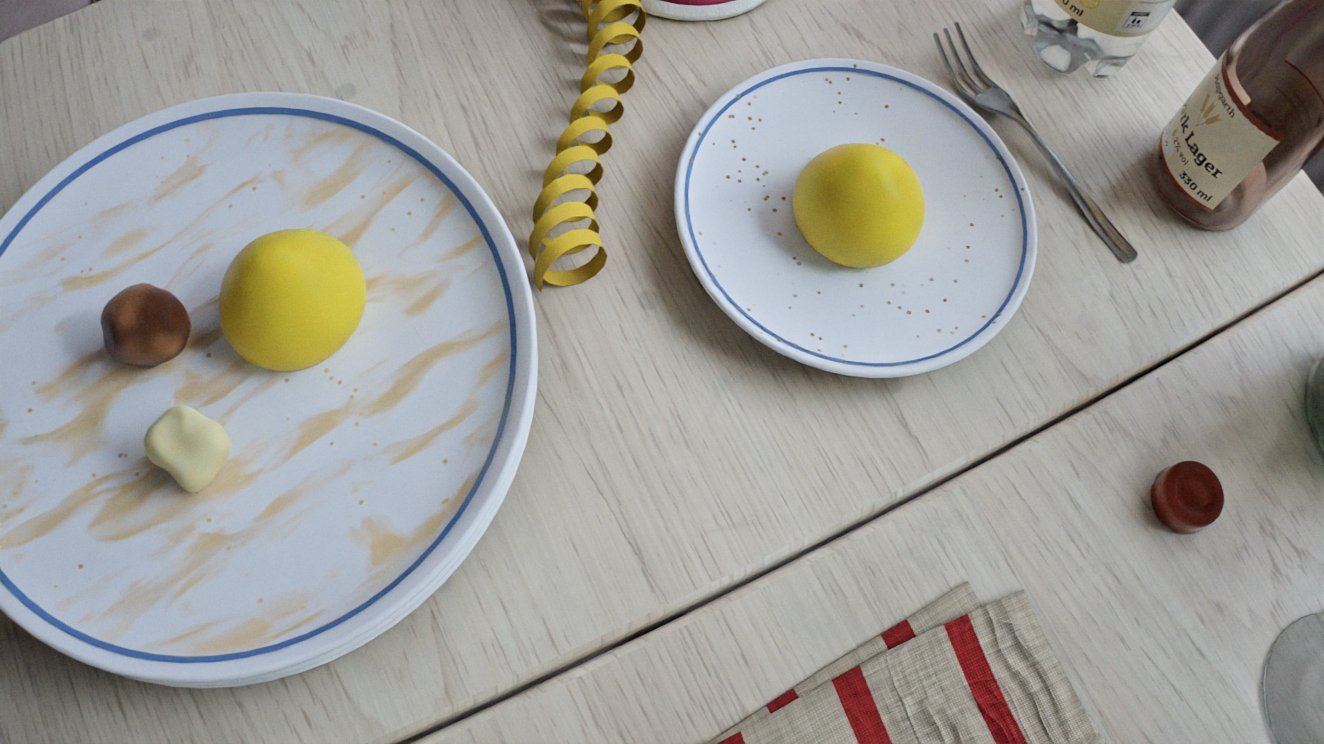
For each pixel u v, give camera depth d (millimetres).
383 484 359
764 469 401
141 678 311
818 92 465
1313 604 395
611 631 370
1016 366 429
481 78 466
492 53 473
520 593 373
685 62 480
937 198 452
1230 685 379
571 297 424
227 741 340
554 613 371
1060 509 404
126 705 341
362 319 387
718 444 403
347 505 356
